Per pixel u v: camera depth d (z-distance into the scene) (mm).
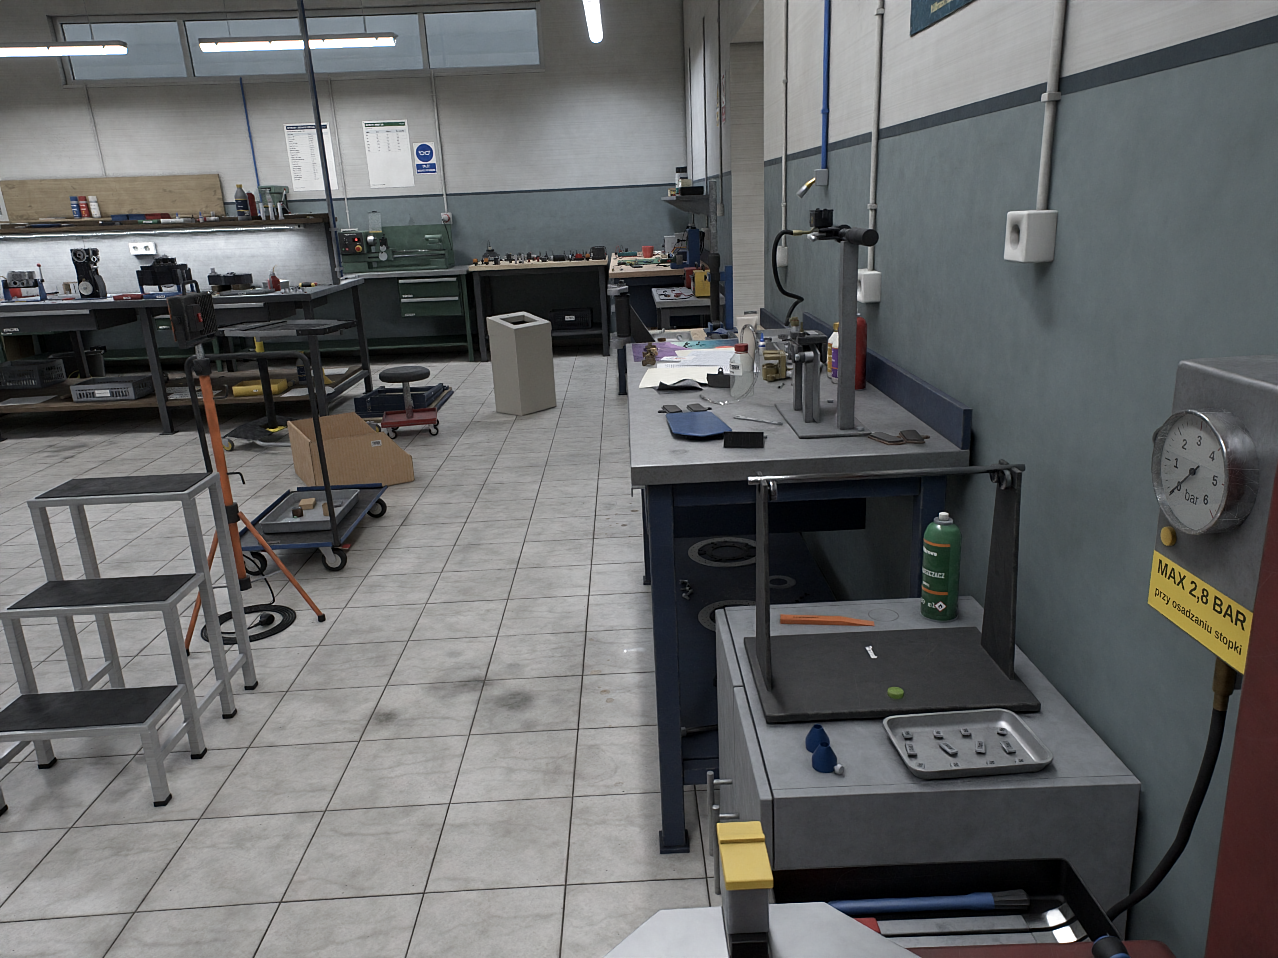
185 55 8650
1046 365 1477
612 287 3480
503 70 8721
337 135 8780
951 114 1845
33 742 2485
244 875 2059
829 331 2860
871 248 2433
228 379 7041
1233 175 1020
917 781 1250
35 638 3295
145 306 6031
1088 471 1360
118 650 3167
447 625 3222
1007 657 1455
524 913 1903
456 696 2751
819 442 1874
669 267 6853
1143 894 1001
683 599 2856
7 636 2396
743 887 925
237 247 6551
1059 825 1247
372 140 8804
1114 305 1268
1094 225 1313
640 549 3835
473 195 8962
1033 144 1492
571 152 8864
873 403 2191
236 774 2428
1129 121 1216
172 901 1996
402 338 9187
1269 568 650
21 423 6879
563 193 8970
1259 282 985
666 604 1887
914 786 1240
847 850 1254
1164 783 1210
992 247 1670
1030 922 1155
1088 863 1265
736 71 5315
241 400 6280
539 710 2652
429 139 8812
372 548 3998
